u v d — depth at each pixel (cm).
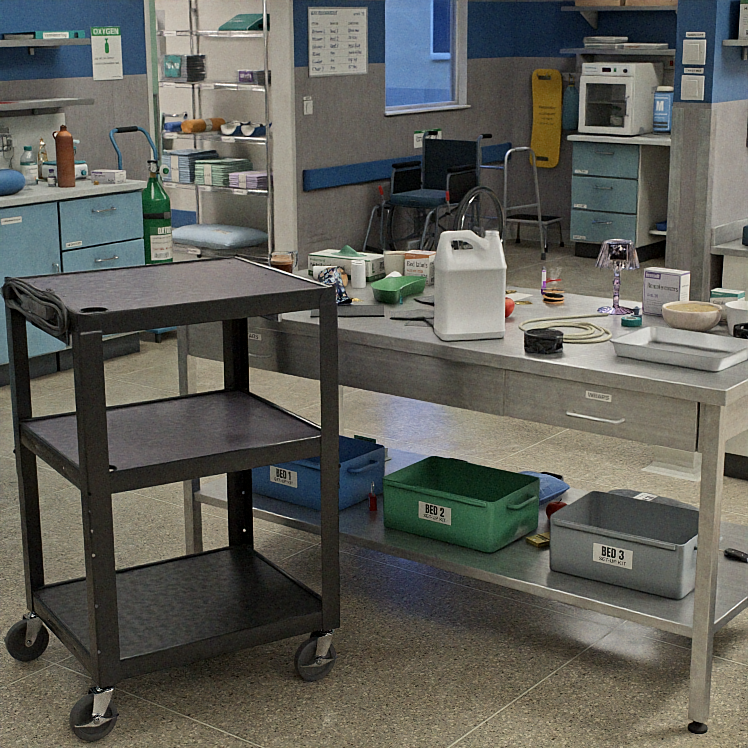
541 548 391.5
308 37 889.7
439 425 605.4
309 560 455.8
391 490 403.4
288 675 376.3
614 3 995.2
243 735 345.0
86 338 317.4
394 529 406.6
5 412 628.6
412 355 375.0
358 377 387.9
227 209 1012.3
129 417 376.6
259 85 906.7
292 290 346.6
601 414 343.0
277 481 429.7
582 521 390.2
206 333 420.3
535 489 401.9
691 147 510.2
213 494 437.1
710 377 330.9
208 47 992.2
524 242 1092.9
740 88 520.1
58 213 677.5
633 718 352.4
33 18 719.6
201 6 988.5
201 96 1005.7
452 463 421.7
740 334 361.3
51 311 330.7
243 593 381.0
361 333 381.5
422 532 399.9
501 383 359.3
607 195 993.9
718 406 323.8
